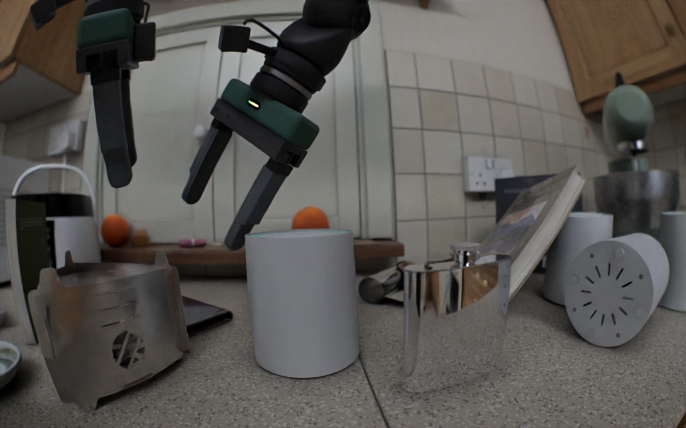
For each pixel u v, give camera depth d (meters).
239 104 0.256
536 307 0.310
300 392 0.186
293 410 0.163
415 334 0.181
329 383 0.200
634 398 0.091
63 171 0.466
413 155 0.656
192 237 0.585
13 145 0.447
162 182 0.580
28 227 0.176
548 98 0.739
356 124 0.657
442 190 0.667
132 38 0.160
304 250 0.209
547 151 0.730
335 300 0.219
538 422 0.116
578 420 0.102
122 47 0.141
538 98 0.730
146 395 0.148
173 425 0.124
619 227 0.356
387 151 0.638
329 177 0.644
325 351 0.211
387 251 0.549
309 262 0.210
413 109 0.658
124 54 0.145
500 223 0.419
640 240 0.178
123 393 0.140
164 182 0.581
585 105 0.746
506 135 0.703
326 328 0.213
